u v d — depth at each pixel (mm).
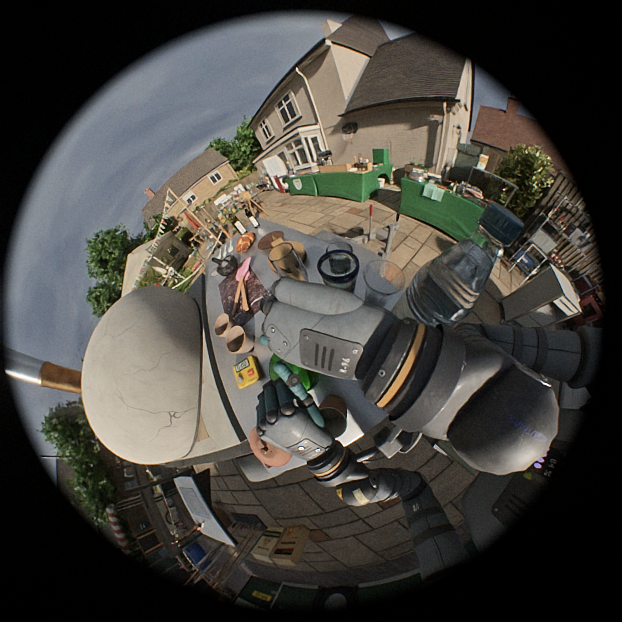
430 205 1102
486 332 85
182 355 384
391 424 744
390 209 1880
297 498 542
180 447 228
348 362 68
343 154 2730
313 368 87
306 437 100
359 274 384
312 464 92
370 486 58
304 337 78
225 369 406
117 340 174
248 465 446
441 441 151
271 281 504
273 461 151
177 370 337
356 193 2144
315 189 2983
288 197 4001
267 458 153
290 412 110
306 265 476
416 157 1249
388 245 887
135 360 205
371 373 53
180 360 366
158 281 6697
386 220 1770
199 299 712
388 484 62
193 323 523
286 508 462
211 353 497
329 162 3460
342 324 68
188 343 437
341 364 71
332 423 217
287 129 2545
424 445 497
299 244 488
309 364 86
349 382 272
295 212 2948
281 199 4158
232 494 610
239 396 344
